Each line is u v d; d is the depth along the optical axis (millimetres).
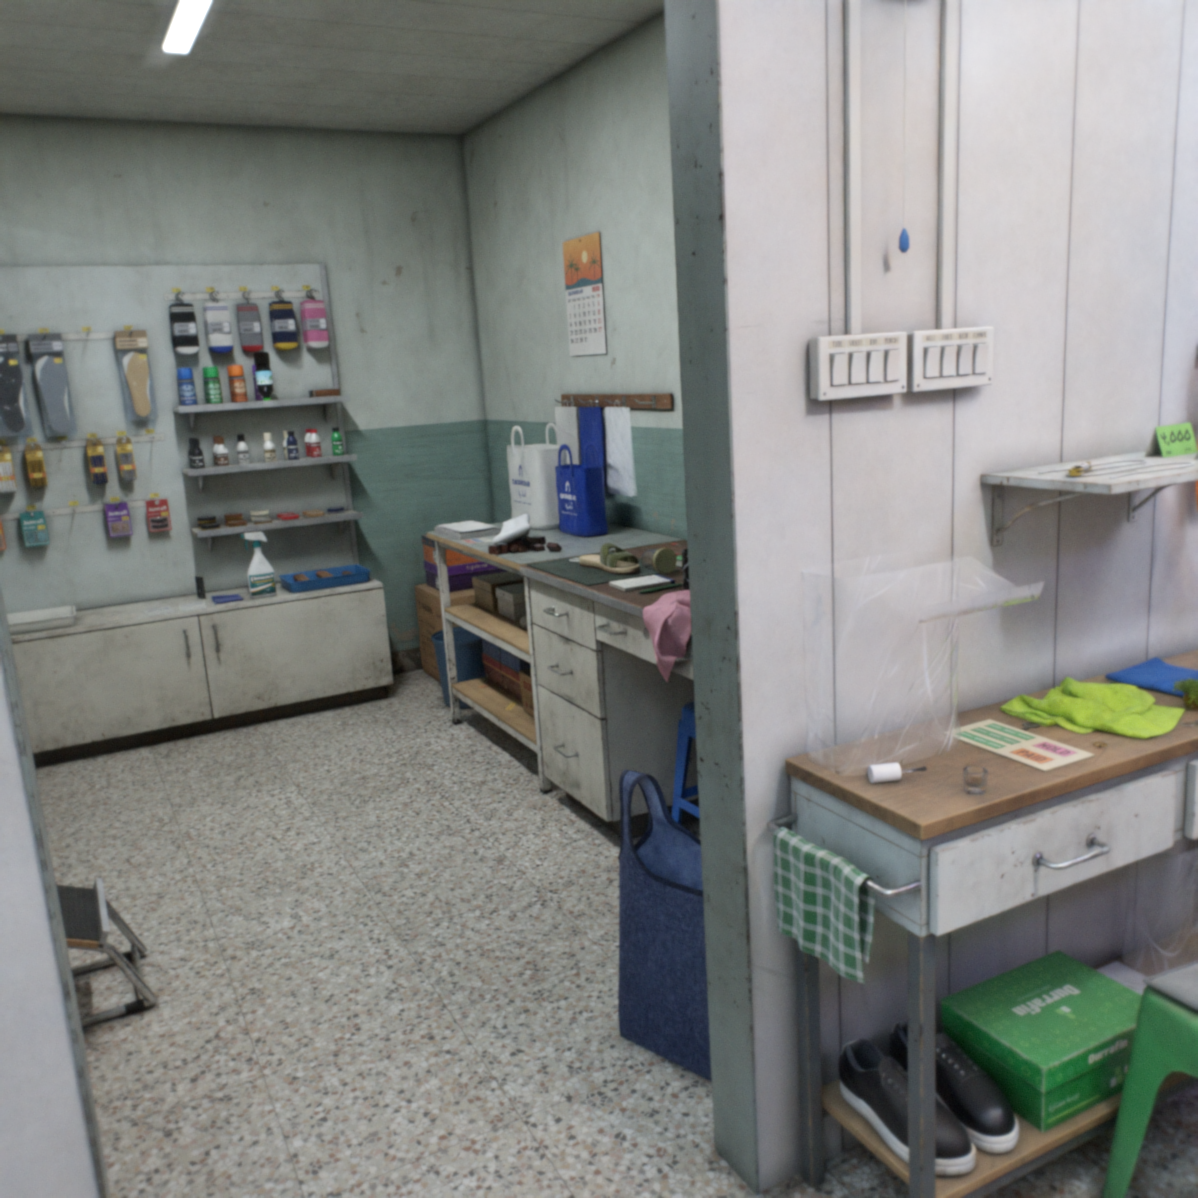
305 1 3008
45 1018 1244
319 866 3128
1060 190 1759
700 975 2076
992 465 1792
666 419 3619
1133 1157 1674
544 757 3457
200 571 4580
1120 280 1857
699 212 1521
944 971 1943
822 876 1547
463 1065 2194
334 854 3200
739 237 1496
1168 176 1868
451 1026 2326
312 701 4572
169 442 4441
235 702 4366
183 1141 2031
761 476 1580
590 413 4001
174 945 2740
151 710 4222
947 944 1935
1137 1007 1799
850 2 1501
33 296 4138
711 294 1525
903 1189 1808
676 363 3510
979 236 1696
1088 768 1566
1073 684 1824
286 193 4512
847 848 1583
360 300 4723
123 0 2927
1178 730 1692
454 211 4849
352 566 4767
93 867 3221
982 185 1682
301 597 4425
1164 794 1638
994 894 1497
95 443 4314
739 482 1564
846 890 1489
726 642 1630
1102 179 1798
